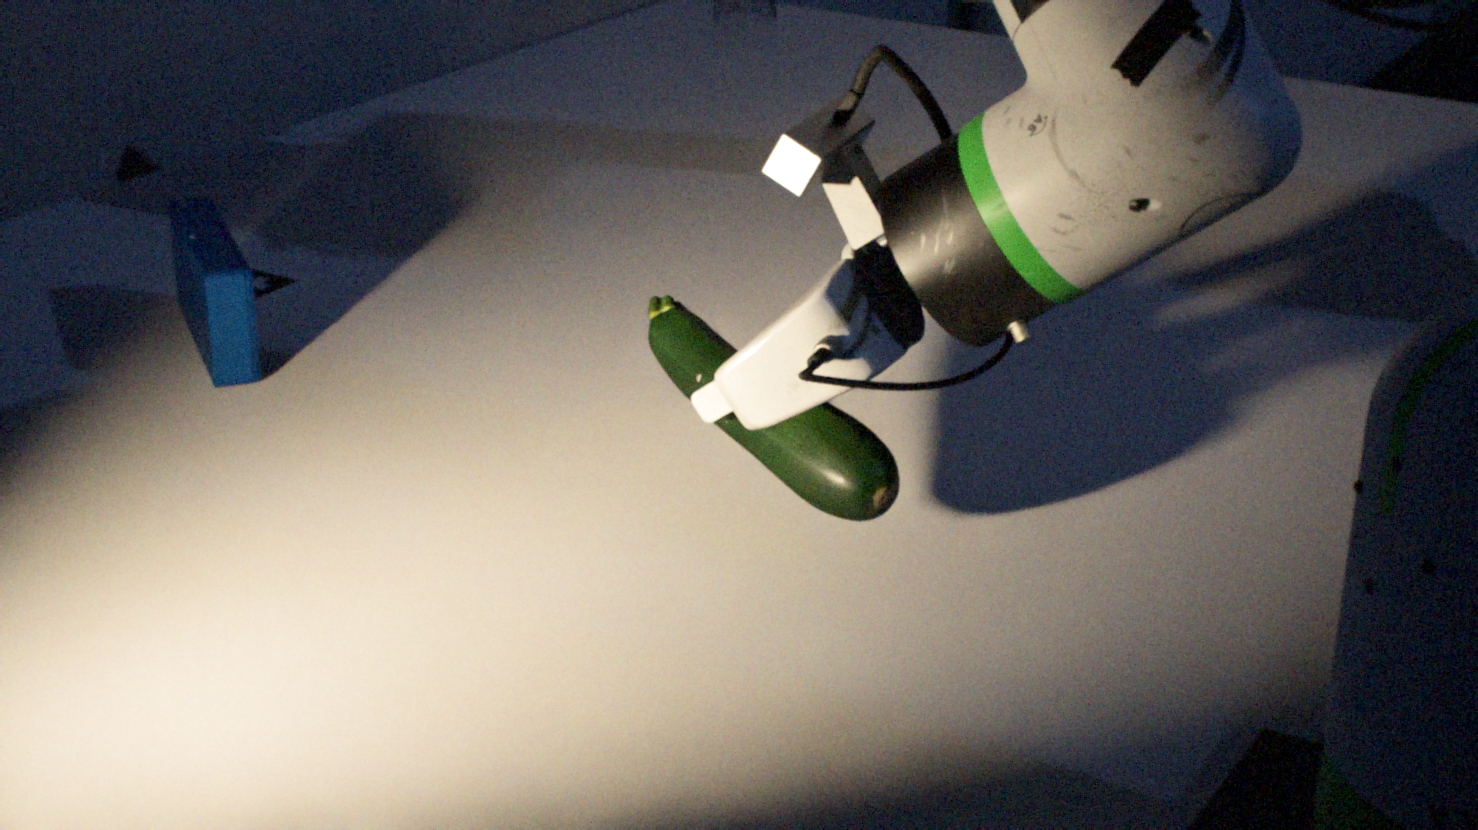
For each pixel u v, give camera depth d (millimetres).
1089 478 1213
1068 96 1004
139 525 1148
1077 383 1341
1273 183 1000
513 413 1290
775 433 1114
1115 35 987
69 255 1541
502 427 1271
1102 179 996
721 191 1695
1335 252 1572
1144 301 1476
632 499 1183
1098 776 934
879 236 1597
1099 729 970
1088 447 1252
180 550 1122
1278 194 1699
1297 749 870
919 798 917
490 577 1097
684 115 1895
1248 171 985
